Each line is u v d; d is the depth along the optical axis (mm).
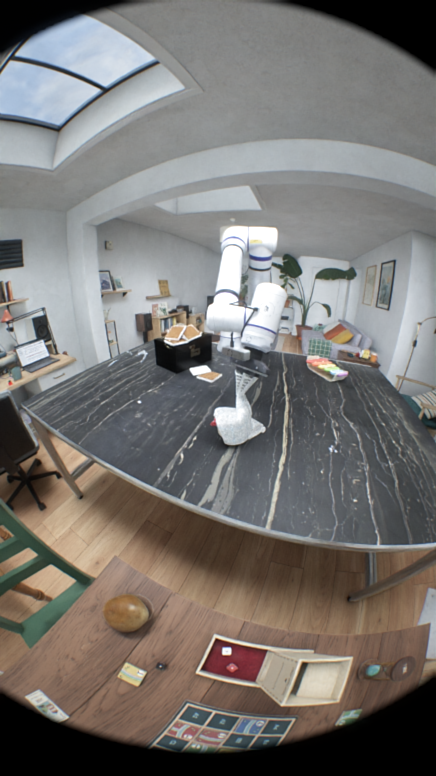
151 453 580
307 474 493
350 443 583
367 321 2877
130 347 3213
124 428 682
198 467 536
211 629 211
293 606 555
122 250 2574
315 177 834
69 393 894
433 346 1580
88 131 589
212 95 414
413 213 930
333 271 3756
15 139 407
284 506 411
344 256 3647
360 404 796
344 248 2970
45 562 316
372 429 632
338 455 542
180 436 655
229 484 482
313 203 1481
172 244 3603
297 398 867
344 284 4373
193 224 2770
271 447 601
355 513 356
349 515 356
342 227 1949
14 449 821
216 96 421
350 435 619
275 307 532
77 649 113
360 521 333
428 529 236
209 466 539
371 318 2698
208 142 838
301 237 2837
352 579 599
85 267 1822
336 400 839
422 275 1386
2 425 746
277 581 700
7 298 1346
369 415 715
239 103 463
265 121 584
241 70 234
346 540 301
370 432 619
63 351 2120
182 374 1105
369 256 2698
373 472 456
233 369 1168
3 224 1061
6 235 1138
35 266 1546
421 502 313
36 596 393
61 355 1719
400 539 253
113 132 622
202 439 643
